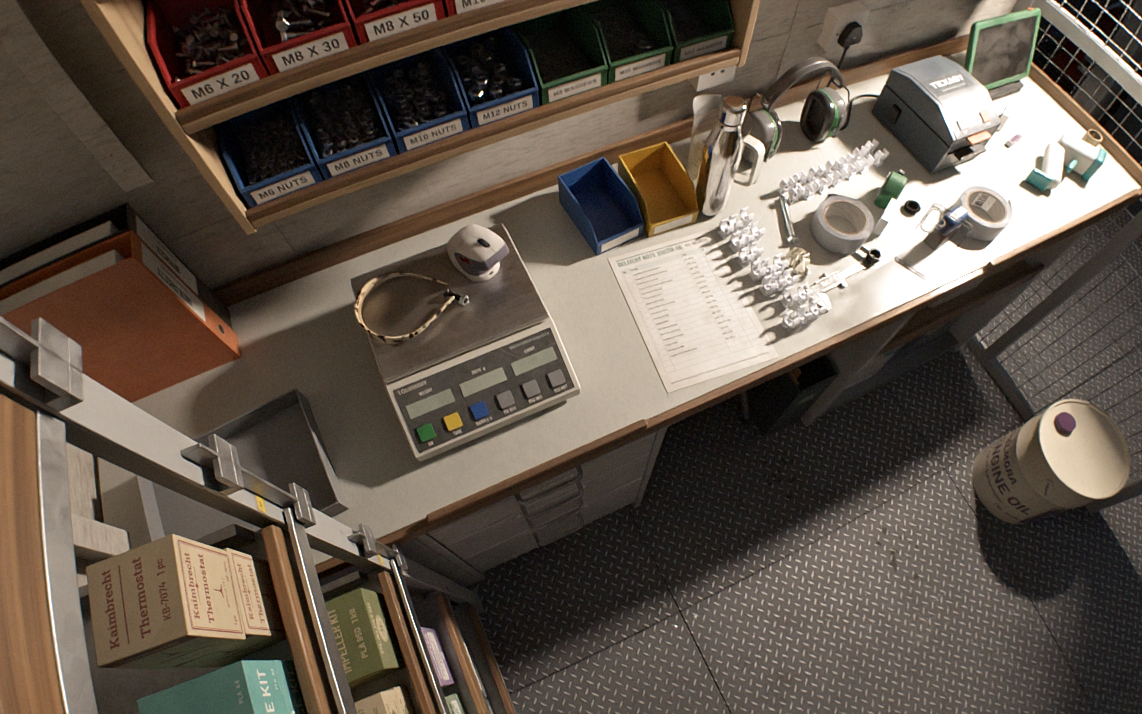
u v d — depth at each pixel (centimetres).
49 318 78.7
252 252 105.4
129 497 94.2
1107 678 149.3
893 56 132.5
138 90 72.8
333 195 78.8
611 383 101.7
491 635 163.7
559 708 154.8
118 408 37.2
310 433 98.5
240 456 96.8
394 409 92.9
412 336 93.4
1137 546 166.3
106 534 83.3
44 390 30.2
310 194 77.0
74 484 90.2
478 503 93.0
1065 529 170.5
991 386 193.4
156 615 40.5
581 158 118.9
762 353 103.4
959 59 139.8
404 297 98.4
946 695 151.7
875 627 161.1
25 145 70.4
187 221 93.6
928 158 119.9
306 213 103.6
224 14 65.3
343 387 102.6
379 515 92.4
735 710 153.2
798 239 112.7
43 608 24.5
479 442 97.5
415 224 114.5
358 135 80.2
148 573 41.9
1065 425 147.7
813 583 167.4
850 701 152.7
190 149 63.9
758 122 114.6
